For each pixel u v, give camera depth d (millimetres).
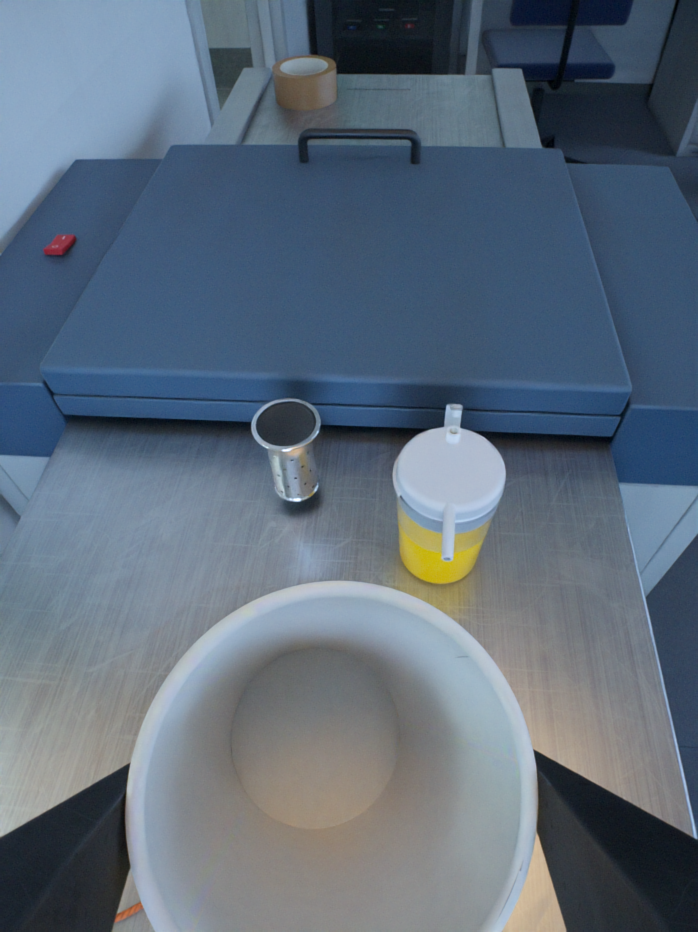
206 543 489
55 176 797
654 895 75
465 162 729
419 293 569
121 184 757
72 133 831
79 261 652
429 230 636
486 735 131
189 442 556
